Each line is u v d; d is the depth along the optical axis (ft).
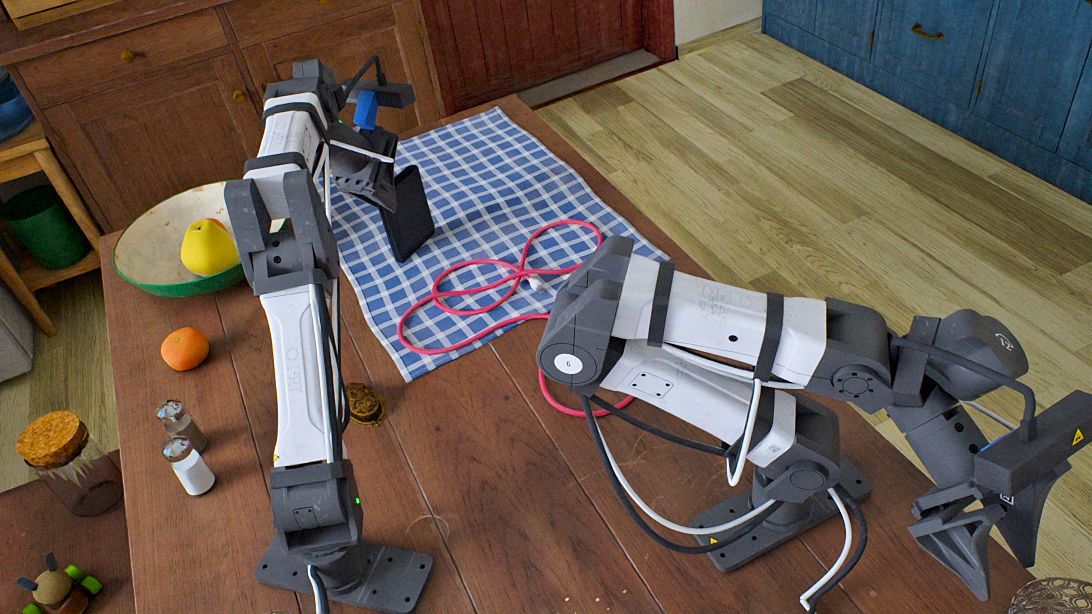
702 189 8.802
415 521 3.183
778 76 10.390
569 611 2.830
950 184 8.315
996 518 2.183
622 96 10.527
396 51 7.968
